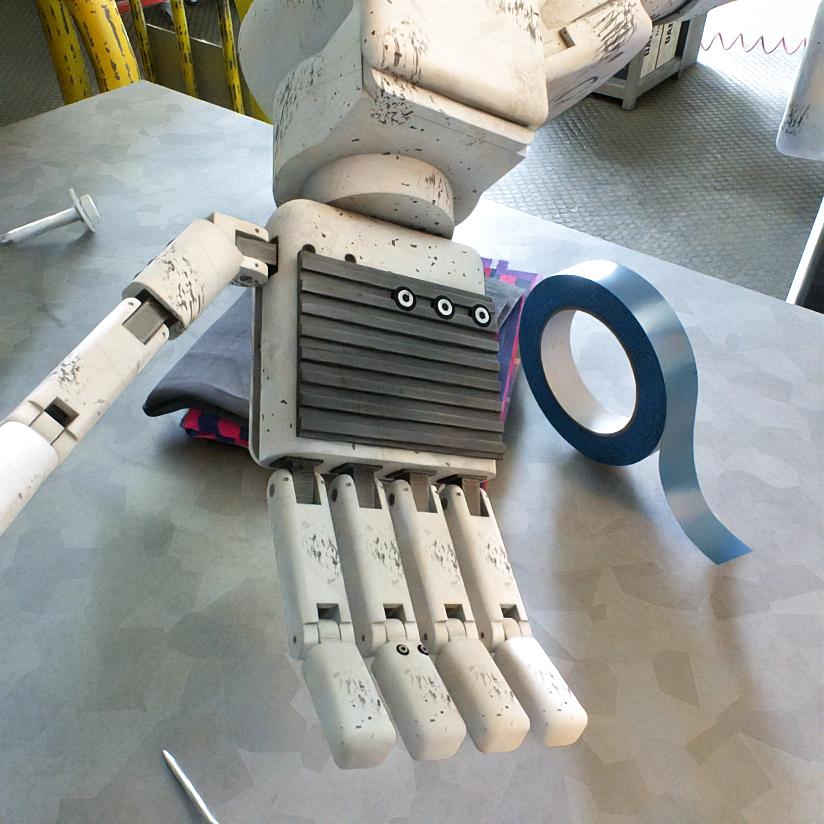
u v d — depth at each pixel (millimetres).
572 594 353
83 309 517
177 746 303
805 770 296
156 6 4108
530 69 257
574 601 350
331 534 228
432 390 256
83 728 308
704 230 2414
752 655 331
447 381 259
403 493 252
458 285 276
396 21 231
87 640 337
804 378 464
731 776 295
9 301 524
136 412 443
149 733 307
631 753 301
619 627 341
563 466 411
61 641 336
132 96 787
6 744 304
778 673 325
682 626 341
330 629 211
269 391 240
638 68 2991
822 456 417
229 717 311
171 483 403
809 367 471
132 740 305
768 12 3999
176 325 226
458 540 257
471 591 248
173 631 340
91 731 308
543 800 288
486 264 553
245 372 431
